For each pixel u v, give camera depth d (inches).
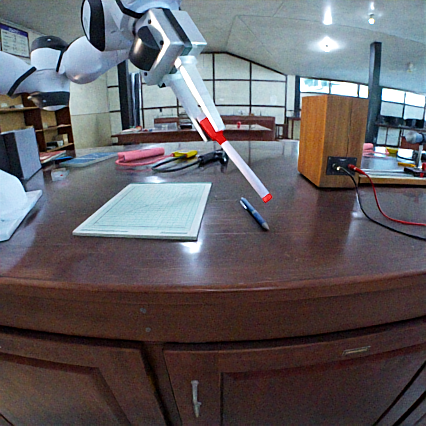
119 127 320.91
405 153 49.19
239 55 283.96
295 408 16.42
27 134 31.00
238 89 305.52
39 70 21.47
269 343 13.28
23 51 138.00
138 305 12.05
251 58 279.23
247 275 11.53
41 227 16.30
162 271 11.87
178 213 17.69
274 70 294.53
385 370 14.98
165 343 13.45
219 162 34.24
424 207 18.95
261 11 152.77
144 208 18.65
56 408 16.73
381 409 18.32
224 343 13.48
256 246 13.91
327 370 14.26
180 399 15.23
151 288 10.86
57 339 12.97
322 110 20.96
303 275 11.36
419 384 16.96
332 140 21.34
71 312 12.33
